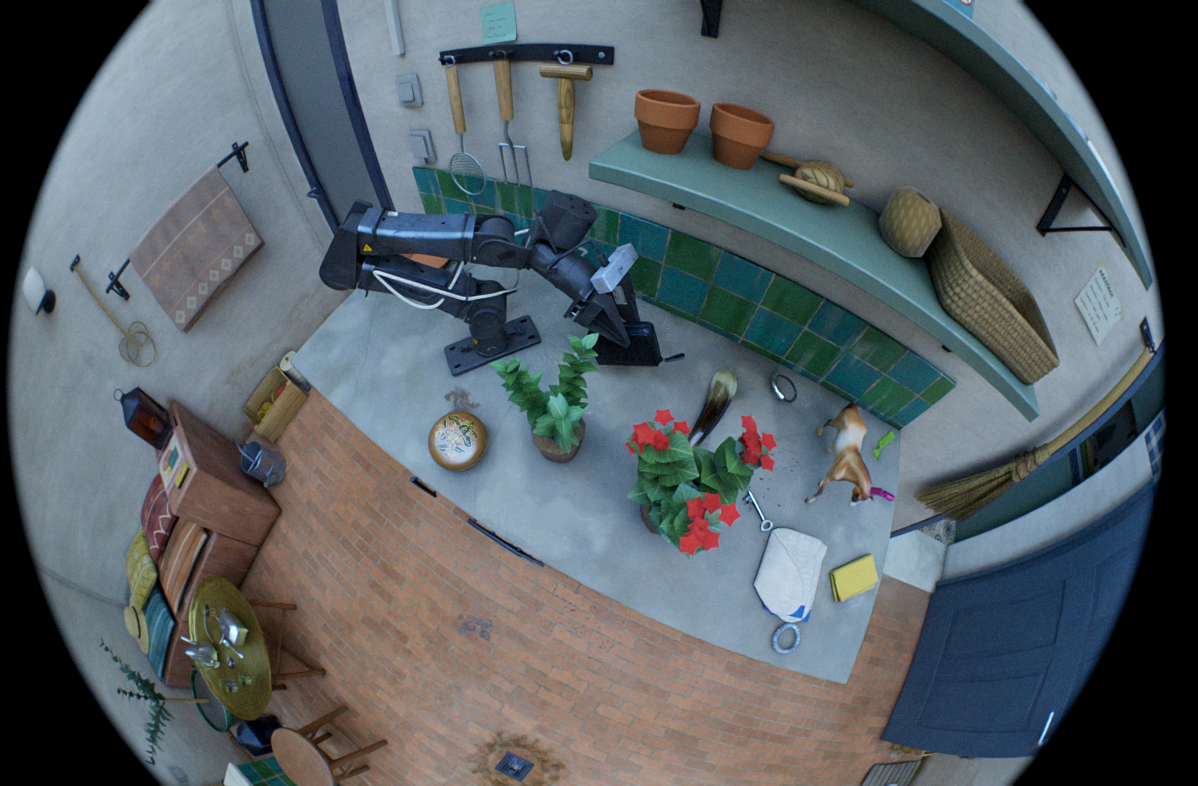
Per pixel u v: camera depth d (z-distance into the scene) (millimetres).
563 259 511
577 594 1230
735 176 363
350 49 485
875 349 527
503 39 410
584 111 489
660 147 375
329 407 1609
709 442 612
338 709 824
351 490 1397
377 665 1014
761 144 332
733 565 503
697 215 556
